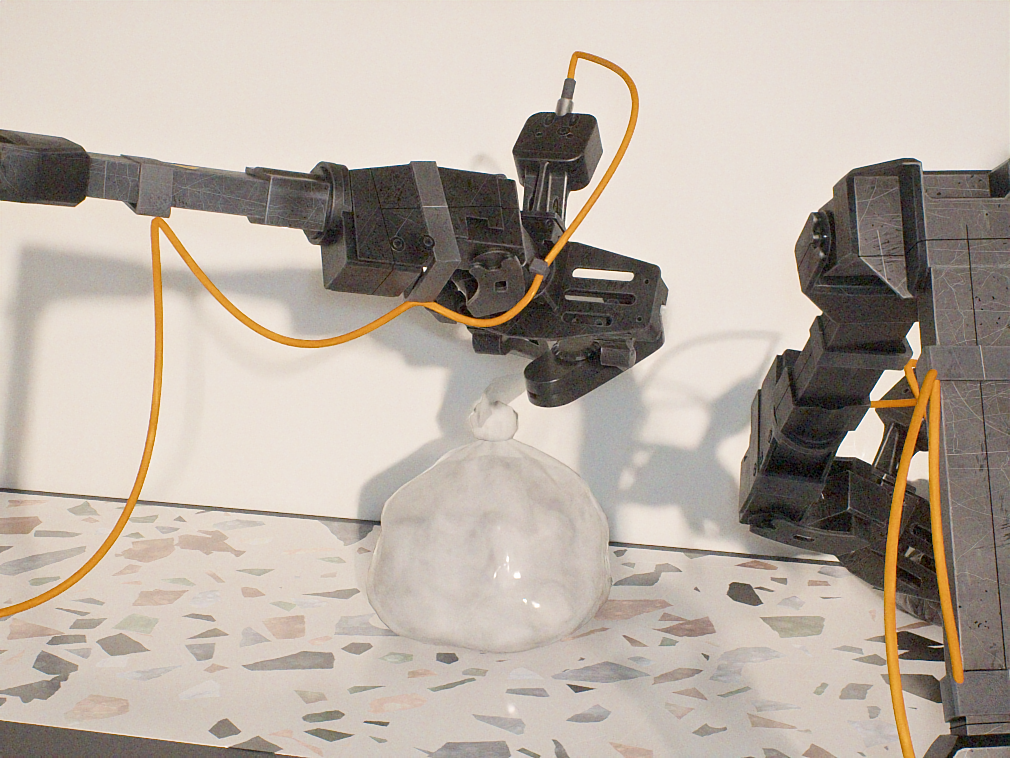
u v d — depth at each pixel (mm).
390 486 1757
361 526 1750
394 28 1657
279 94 1698
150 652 1438
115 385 1807
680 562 1655
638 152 1626
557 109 1173
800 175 1595
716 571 1633
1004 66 1533
